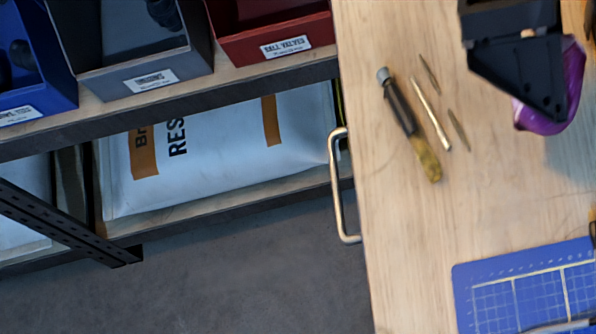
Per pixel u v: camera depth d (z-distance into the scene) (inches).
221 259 59.43
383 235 21.47
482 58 17.01
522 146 21.98
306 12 40.75
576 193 21.63
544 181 21.73
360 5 23.09
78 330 58.41
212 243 59.73
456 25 22.88
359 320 58.14
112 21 40.86
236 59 39.45
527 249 21.18
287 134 50.72
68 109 39.71
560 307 20.80
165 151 50.00
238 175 51.93
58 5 36.78
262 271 59.15
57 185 55.54
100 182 55.53
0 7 41.19
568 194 21.63
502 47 16.71
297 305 58.50
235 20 40.73
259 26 40.62
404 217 21.58
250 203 54.98
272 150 50.83
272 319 58.30
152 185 50.64
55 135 40.25
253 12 40.82
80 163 55.89
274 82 40.96
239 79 40.14
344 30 22.91
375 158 21.99
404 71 22.58
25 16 36.24
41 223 49.12
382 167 21.92
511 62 17.11
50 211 47.91
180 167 50.21
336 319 58.20
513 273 21.04
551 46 16.68
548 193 21.65
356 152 22.04
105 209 52.52
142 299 58.85
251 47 38.82
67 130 40.11
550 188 21.68
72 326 58.49
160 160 50.02
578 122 22.11
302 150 51.67
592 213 21.01
